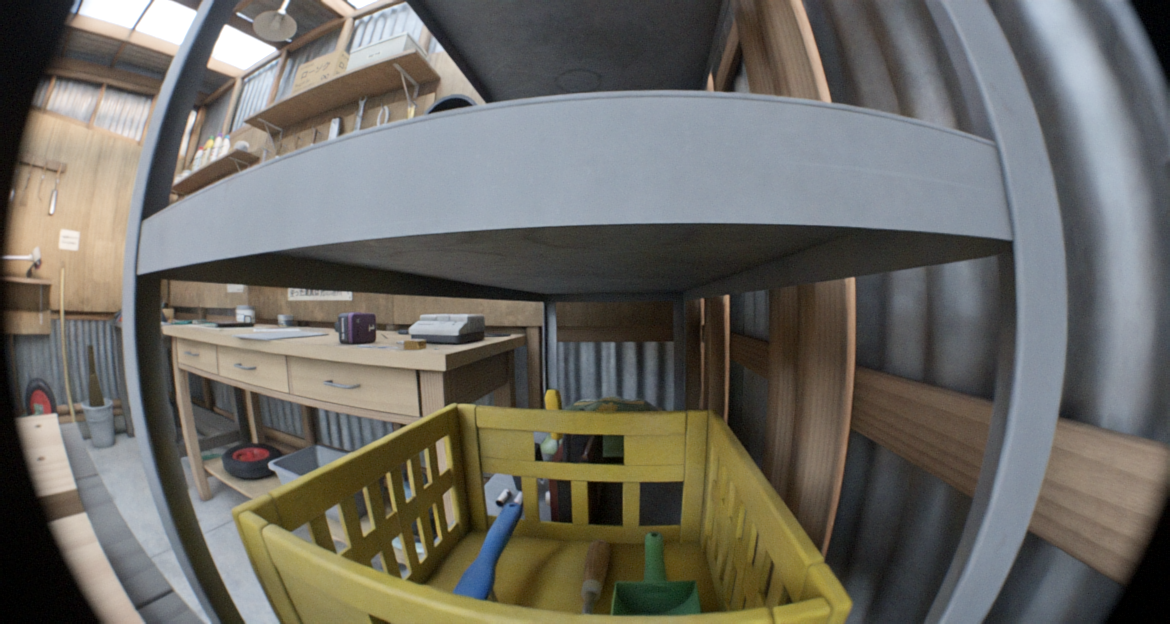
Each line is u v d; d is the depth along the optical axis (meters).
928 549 0.187
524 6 0.475
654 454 0.484
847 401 0.319
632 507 0.483
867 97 0.294
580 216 0.077
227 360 0.883
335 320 1.438
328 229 0.083
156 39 0.763
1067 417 0.087
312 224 0.084
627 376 1.413
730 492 0.349
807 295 0.344
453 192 0.080
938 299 0.221
